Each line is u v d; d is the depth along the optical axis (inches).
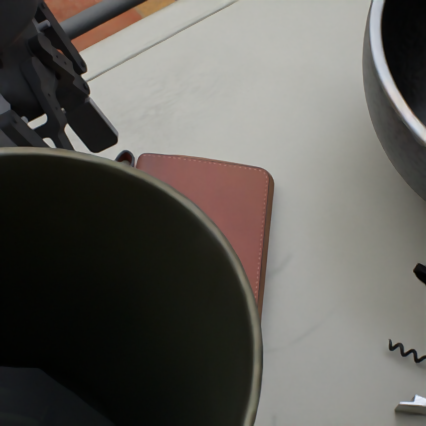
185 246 16.99
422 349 28.50
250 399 14.96
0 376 22.33
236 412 15.46
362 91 32.68
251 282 28.07
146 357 20.02
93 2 76.13
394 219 30.48
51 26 25.97
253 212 29.14
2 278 19.56
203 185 29.40
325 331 28.48
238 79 32.39
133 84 31.89
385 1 27.93
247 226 28.90
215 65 32.57
